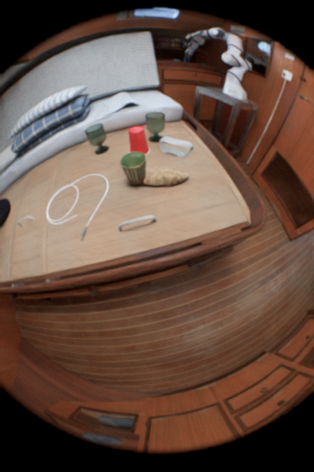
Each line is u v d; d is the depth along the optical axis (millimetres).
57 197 475
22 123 324
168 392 459
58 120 442
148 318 700
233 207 435
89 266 370
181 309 717
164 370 555
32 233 416
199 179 481
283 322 595
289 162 599
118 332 663
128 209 438
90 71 433
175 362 579
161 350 617
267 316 642
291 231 792
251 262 801
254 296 712
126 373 539
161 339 647
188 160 522
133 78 594
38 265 367
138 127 455
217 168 510
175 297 746
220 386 387
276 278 740
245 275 771
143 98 630
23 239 407
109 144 590
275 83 294
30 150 501
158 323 688
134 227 414
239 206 436
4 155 432
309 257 765
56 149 571
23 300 683
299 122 332
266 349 530
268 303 679
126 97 564
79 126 526
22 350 406
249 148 1031
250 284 746
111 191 468
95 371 525
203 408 229
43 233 414
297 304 627
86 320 682
